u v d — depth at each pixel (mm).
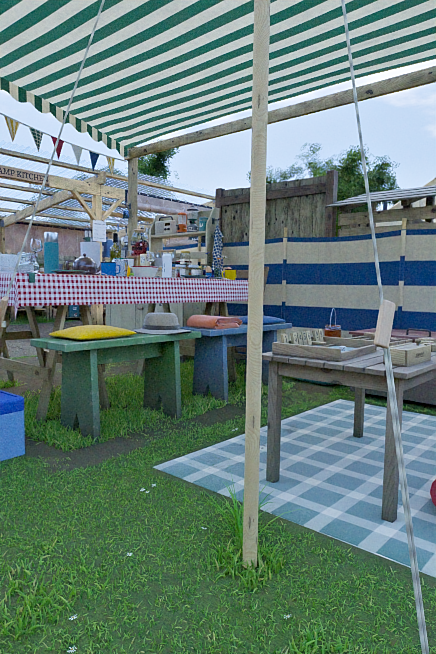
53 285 2292
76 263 2793
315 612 1032
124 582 1133
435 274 3299
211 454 1990
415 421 2532
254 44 1093
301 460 1938
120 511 1480
